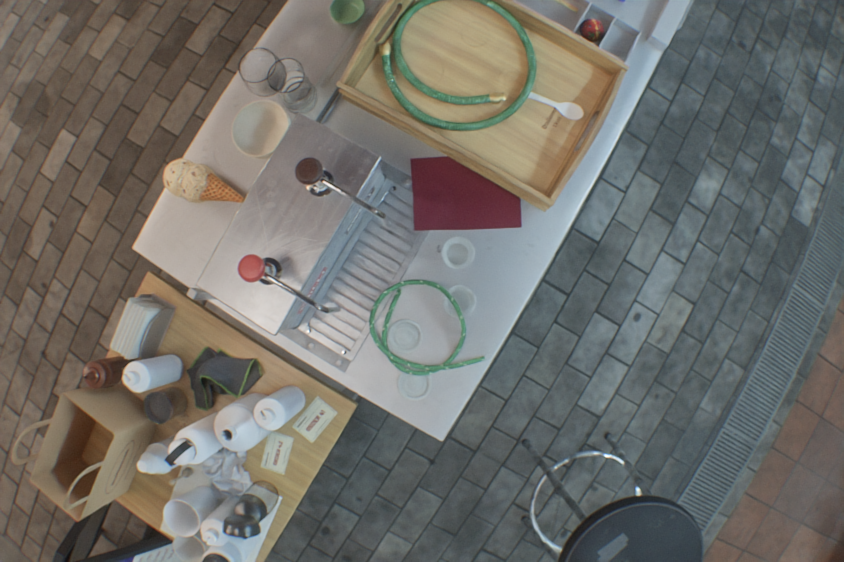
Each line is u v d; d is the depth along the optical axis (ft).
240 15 6.820
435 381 3.848
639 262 6.683
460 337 3.805
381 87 3.663
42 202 6.713
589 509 6.552
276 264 3.242
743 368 6.635
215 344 4.150
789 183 6.737
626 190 6.730
